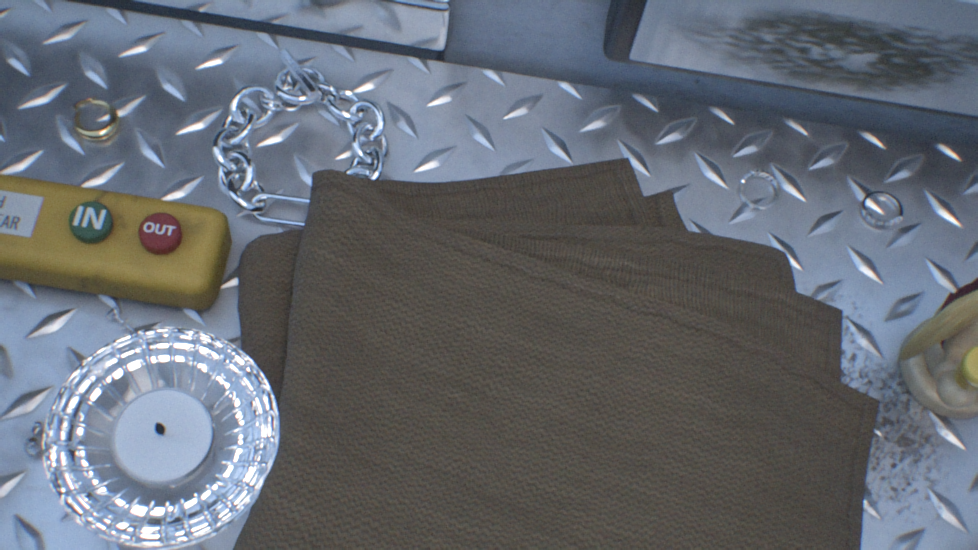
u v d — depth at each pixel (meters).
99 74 0.616
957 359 0.509
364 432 0.509
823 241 0.605
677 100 0.633
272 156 0.603
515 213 0.586
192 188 0.593
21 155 0.594
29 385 0.546
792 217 0.609
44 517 0.523
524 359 0.533
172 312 0.566
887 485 0.554
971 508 0.553
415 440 0.514
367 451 0.506
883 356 0.581
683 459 0.519
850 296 0.593
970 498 0.555
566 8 0.604
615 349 0.538
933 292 0.597
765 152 0.624
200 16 0.654
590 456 0.517
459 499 0.503
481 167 0.609
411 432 0.516
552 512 0.503
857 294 0.594
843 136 0.631
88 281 0.547
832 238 0.606
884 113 0.643
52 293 0.565
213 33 0.631
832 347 0.574
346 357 0.519
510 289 0.547
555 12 0.608
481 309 0.542
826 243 0.604
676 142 0.623
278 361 0.531
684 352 0.539
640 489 0.511
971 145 0.657
